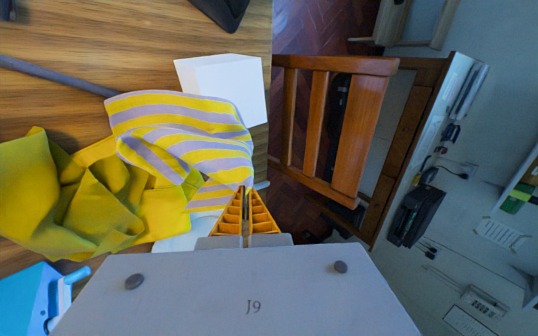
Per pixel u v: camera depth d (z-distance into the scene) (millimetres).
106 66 247
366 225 1466
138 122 282
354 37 1514
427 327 1737
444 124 1261
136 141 267
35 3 199
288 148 655
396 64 380
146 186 330
